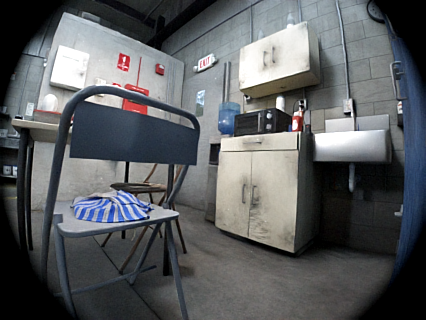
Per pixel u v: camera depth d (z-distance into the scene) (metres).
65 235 0.382
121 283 0.876
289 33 1.655
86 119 0.372
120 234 1.538
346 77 1.566
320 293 0.862
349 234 1.471
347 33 1.584
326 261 1.217
